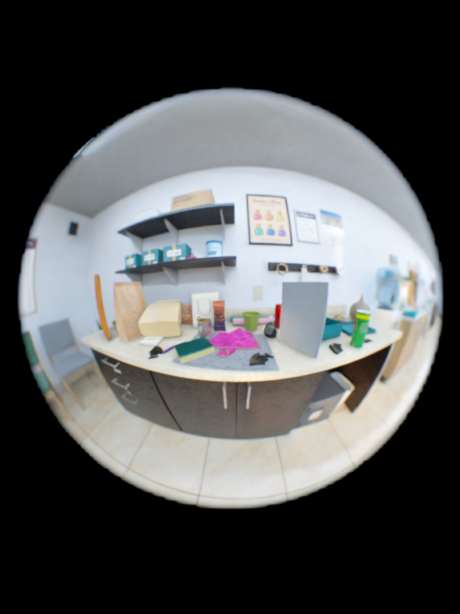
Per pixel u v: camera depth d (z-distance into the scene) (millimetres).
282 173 669
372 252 704
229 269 838
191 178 723
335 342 410
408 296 664
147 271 775
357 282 776
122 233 633
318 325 334
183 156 512
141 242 817
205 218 680
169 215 581
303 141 309
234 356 408
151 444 357
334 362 296
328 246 754
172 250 667
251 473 234
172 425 473
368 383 408
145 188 744
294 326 435
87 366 569
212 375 322
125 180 548
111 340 441
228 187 731
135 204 776
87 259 898
